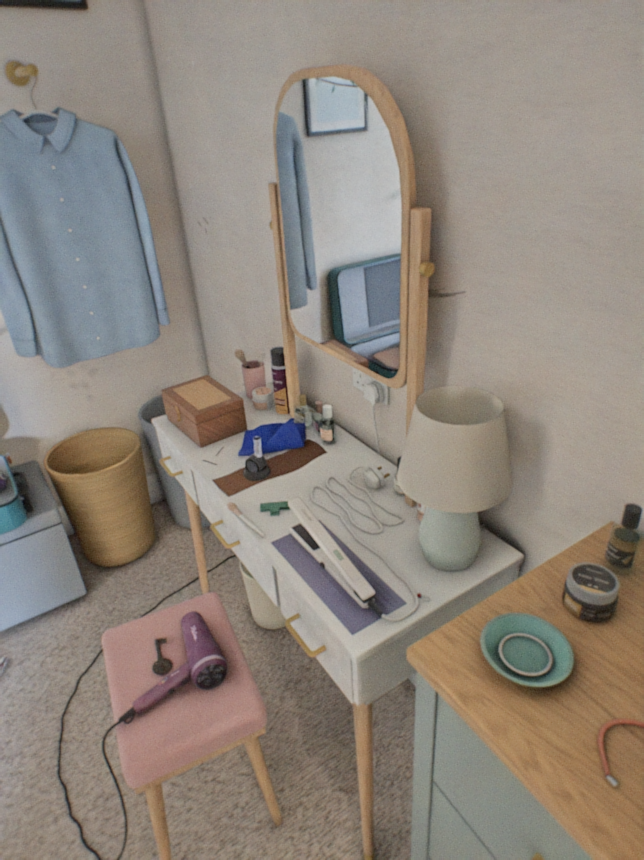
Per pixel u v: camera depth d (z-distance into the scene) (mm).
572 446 1012
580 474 1017
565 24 804
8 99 1820
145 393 2441
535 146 894
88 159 1851
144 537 2334
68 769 1628
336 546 1132
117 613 2102
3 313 1913
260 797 1534
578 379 959
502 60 897
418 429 999
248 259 1859
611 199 822
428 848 961
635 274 826
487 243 1028
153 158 2105
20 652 1980
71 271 1950
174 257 2284
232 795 1542
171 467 1750
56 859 1443
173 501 2423
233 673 1324
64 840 1478
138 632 1441
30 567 1988
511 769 645
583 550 907
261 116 1524
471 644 766
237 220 1836
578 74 809
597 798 601
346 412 1639
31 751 1680
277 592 1266
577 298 914
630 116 769
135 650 1395
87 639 2009
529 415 1071
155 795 1252
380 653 1031
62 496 2142
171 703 1269
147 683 1315
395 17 1047
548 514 1111
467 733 730
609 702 689
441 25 971
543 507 1116
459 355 1177
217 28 1572
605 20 761
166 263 2276
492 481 992
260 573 1312
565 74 824
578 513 1049
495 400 1038
